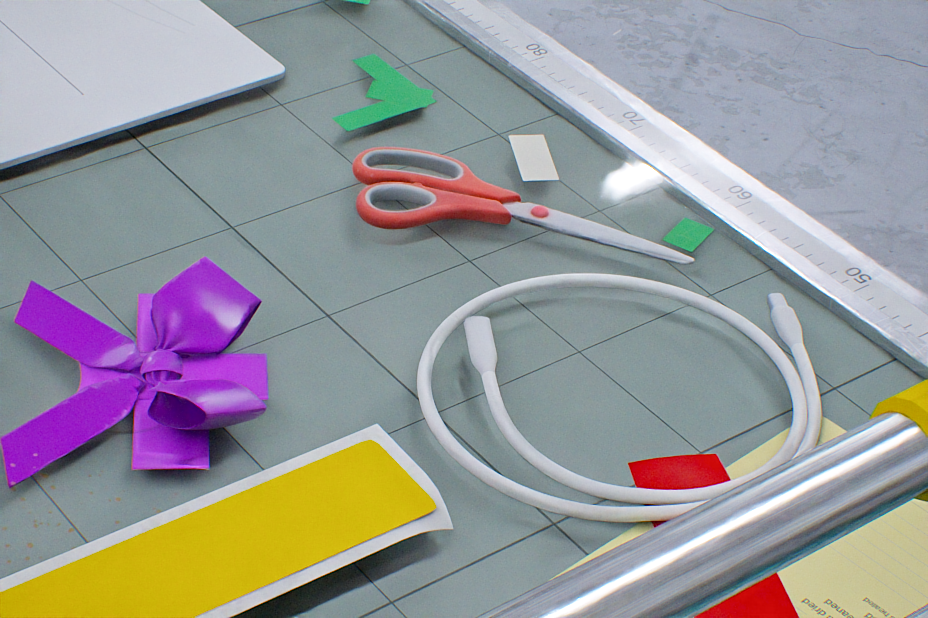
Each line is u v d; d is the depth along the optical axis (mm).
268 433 1058
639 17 3286
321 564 954
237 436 1054
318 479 1000
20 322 1099
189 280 1093
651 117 1316
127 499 1011
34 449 1019
